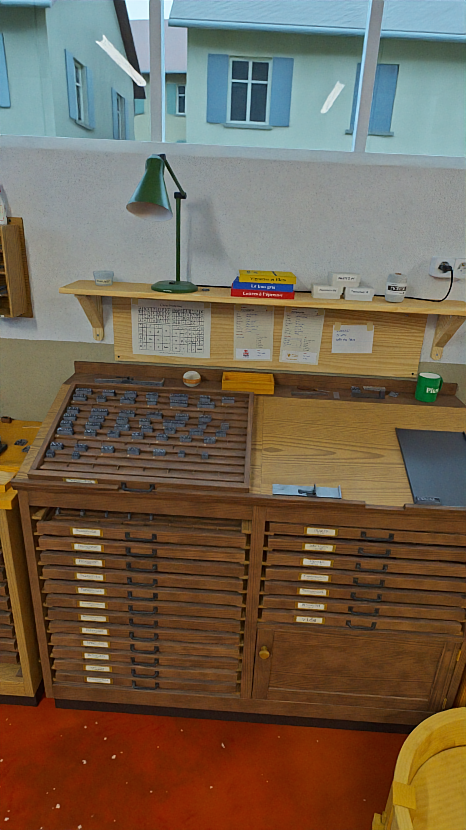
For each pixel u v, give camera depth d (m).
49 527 1.549
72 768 1.705
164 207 1.452
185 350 1.904
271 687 1.772
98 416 1.656
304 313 1.831
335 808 1.629
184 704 1.814
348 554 1.618
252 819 1.588
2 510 1.528
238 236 1.755
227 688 1.779
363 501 1.444
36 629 1.836
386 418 1.735
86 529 1.545
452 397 1.885
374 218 1.714
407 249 1.747
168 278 1.821
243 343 1.884
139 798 1.629
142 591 1.629
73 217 1.755
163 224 1.751
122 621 1.682
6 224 1.742
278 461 1.571
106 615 1.675
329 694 1.763
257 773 1.719
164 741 1.806
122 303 1.847
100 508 1.509
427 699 1.758
